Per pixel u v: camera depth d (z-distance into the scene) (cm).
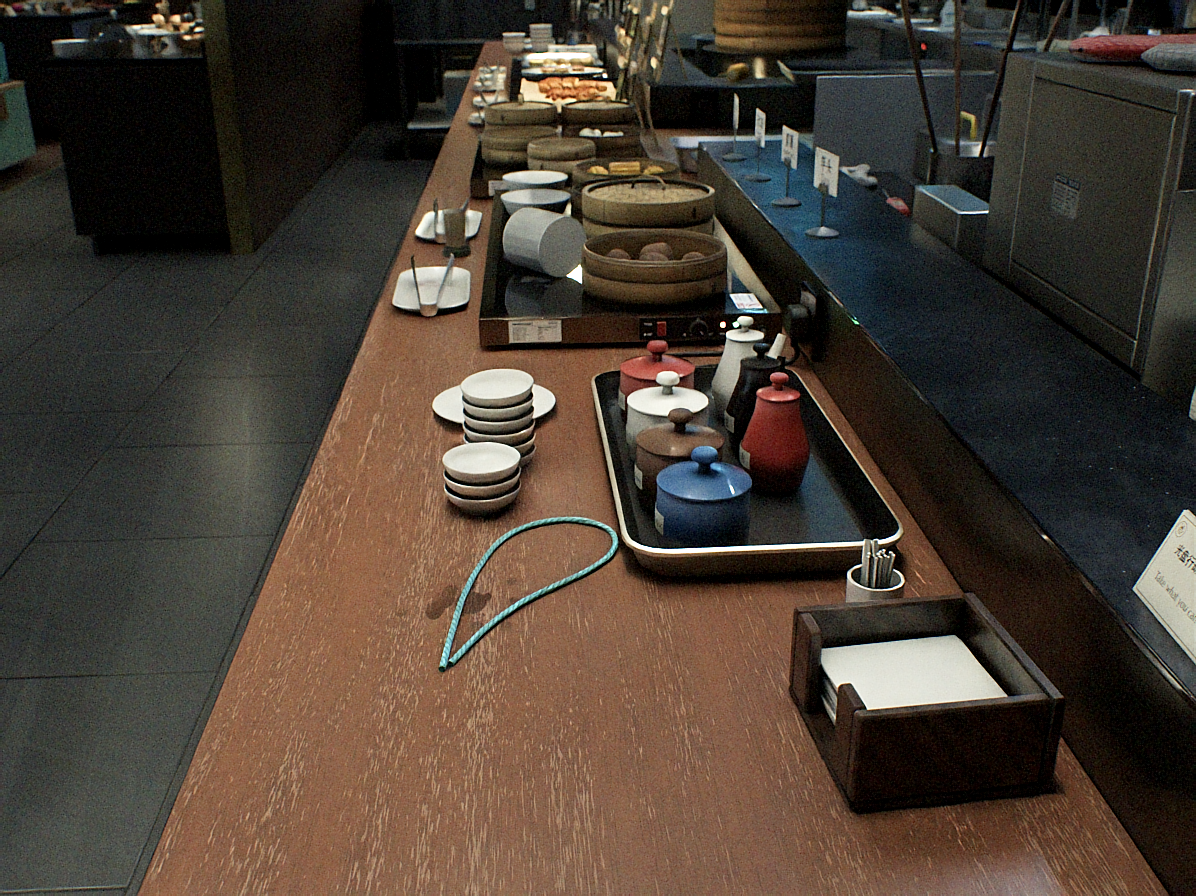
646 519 112.6
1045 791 76.4
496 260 188.1
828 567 102.5
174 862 71.0
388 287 190.6
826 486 119.1
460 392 141.7
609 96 373.7
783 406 114.3
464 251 208.4
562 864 70.6
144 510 310.8
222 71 538.3
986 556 94.9
